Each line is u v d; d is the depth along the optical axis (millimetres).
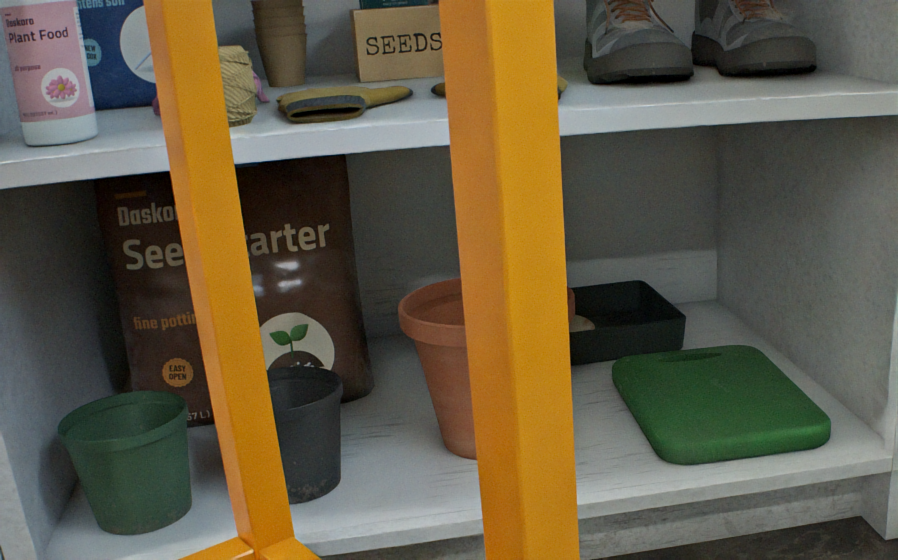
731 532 1172
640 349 1383
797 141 1249
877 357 1119
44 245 1081
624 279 1572
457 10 405
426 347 1070
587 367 1365
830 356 1237
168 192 1180
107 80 1089
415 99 1009
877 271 1094
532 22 407
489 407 471
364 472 1101
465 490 1055
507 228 426
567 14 1407
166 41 640
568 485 492
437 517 1004
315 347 1229
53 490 1019
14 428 927
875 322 1113
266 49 1206
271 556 776
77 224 1223
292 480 1025
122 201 1164
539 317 451
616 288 1550
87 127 864
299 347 1222
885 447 1101
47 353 1053
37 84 827
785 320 1359
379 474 1096
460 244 451
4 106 986
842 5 1087
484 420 477
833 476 1078
